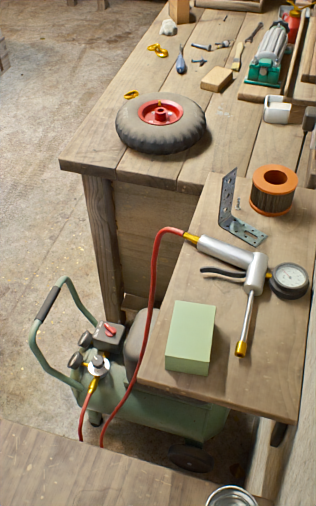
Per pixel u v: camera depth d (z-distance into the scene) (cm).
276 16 190.9
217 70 156.9
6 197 252.2
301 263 87.0
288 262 83.3
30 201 249.9
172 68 164.4
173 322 73.5
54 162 271.6
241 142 135.3
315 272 84.6
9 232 235.0
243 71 162.0
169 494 74.5
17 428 81.6
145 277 176.2
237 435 167.8
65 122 298.3
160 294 181.2
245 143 134.9
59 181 260.5
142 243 162.6
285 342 76.2
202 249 87.9
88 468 77.2
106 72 339.5
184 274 85.6
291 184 91.8
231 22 187.8
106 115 145.2
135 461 77.8
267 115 139.5
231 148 133.5
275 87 148.8
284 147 133.5
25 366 186.5
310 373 67.0
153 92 140.1
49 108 309.1
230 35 180.3
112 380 148.1
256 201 94.7
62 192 254.4
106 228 151.8
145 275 175.3
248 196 99.3
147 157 131.3
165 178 125.6
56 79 333.6
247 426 169.9
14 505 73.8
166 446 165.6
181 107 134.6
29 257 224.0
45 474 76.7
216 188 101.1
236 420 171.2
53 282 213.9
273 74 146.2
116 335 146.6
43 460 78.1
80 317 201.2
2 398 177.9
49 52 360.5
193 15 192.5
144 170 127.6
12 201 250.0
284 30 159.6
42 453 78.8
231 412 173.3
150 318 112.6
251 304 79.0
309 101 103.6
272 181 96.9
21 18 401.6
